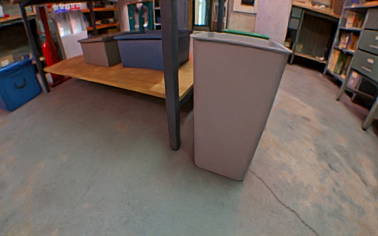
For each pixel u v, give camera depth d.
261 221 0.383
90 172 0.492
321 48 2.136
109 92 1.050
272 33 1.653
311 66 2.340
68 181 0.449
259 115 0.341
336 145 0.633
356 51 0.871
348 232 0.310
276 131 0.722
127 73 0.725
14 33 1.438
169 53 0.399
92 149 0.585
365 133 0.723
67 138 0.629
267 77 0.289
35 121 0.733
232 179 0.502
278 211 0.402
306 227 0.352
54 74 1.219
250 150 0.406
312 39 2.151
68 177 0.461
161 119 0.779
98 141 0.627
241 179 0.489
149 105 0.895
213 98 0.369
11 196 0.348
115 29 3.170
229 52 0.296
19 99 0.891
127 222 0.374
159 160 0.562
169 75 0.434
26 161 0.484
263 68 0.283
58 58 1.229
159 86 0.583
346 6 1.273
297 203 0.416
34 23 1.573
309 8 1.590
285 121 0.800
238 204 0.429
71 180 0.454
